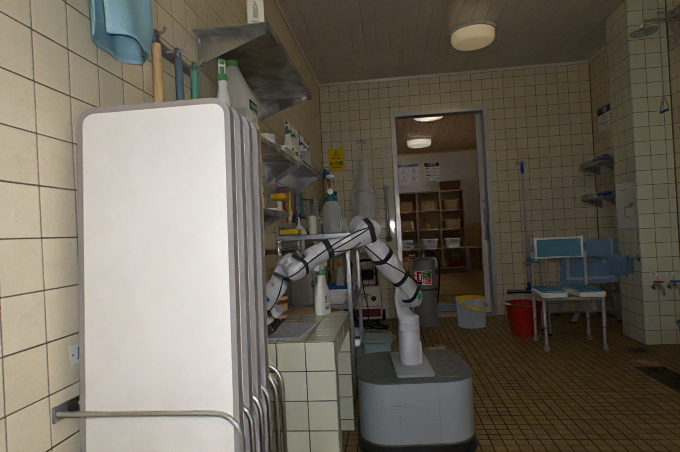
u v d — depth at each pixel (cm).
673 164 314.5
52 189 91.2
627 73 321.7
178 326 90.5
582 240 337.2
